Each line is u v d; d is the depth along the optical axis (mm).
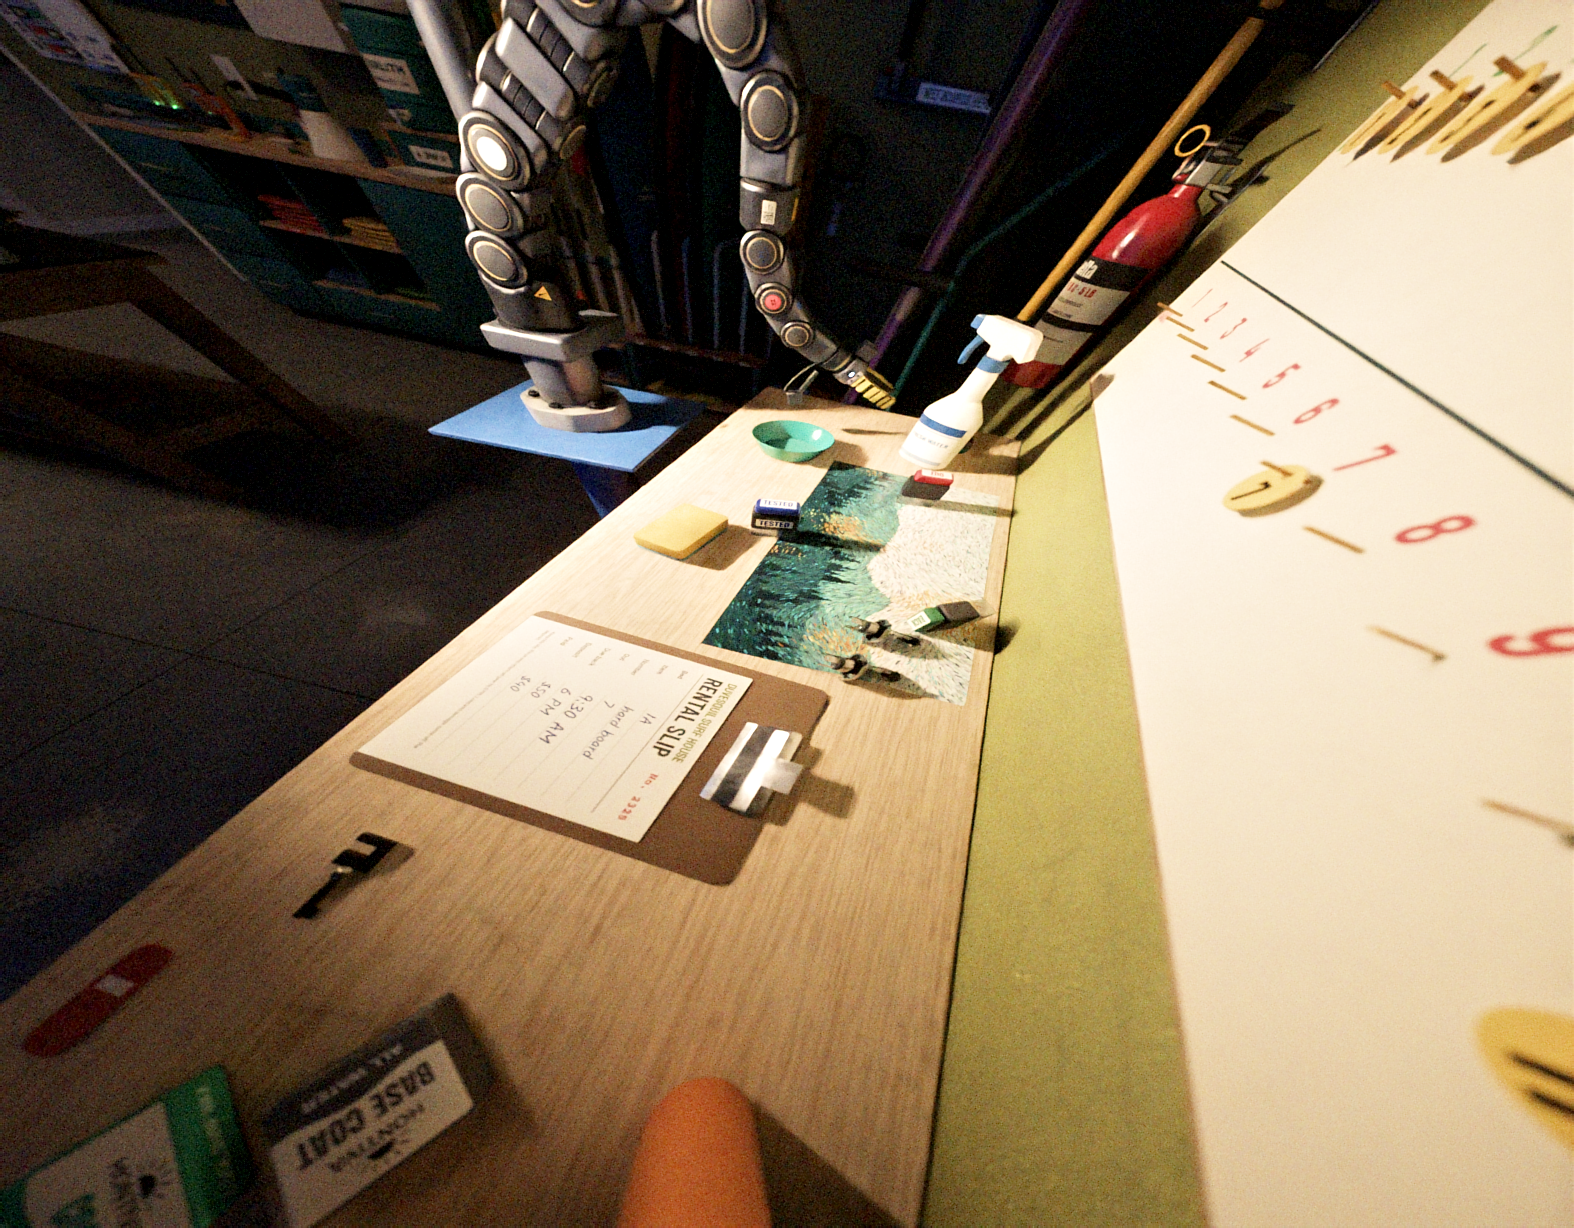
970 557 545
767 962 266
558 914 269
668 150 1284
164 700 1036
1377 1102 112
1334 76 452
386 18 1266
